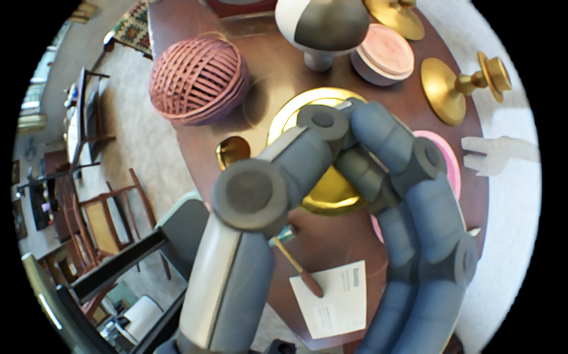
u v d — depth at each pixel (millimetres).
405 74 106
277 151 52
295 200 51
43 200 719
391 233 56
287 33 78
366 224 173
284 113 88
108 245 772
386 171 64
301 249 189
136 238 1248
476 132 119
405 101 141
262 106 167
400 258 51
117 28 268
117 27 264
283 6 62
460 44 74
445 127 134
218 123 177
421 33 104
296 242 188
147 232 1194
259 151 176
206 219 755
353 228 176
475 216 139
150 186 1096
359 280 184
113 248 758
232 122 175
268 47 153
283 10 64
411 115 143
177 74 87
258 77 162
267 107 167
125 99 1015
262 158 52
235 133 176
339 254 183
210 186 191
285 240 174
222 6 120
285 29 75
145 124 1016
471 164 118
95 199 639
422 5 83
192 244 799
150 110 990
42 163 707
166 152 1022
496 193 111
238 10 132
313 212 95
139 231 1217
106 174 1199
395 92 142
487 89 70
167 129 992
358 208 91
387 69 104
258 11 137
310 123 57
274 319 1156
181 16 154
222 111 126
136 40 422
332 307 198
